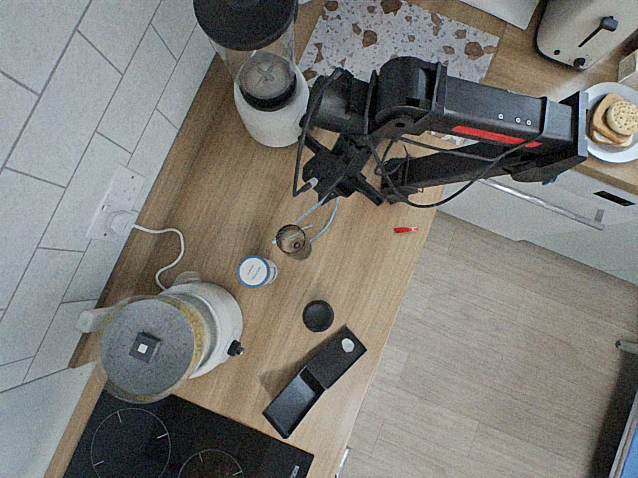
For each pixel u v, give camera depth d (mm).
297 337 760
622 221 1012
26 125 404
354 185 507
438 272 1687
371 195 514
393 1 845
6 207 420
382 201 506
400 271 778
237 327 710
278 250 780
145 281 770
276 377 751
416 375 1635
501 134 398
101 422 732
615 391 1636
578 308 1675
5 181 406
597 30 708
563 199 1028
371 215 790
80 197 529
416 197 796
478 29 839
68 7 397
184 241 780
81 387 732
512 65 832
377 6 843
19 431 595
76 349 666
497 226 1499
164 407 737
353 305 769
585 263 1534
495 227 1523
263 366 753
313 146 527
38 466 691
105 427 731
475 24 842
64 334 618
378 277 776
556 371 1643
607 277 1692
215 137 806
